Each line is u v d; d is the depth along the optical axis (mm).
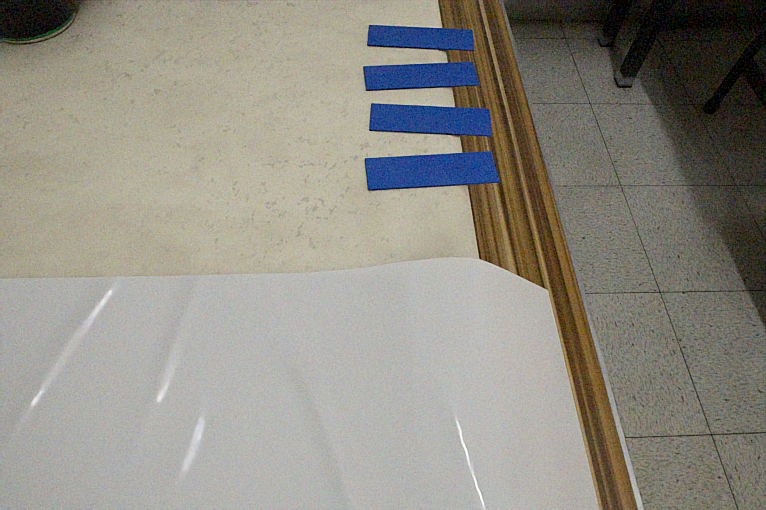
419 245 264
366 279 243
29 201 273
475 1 921
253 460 202
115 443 205
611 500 476
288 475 199
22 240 259
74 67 334
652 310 1082
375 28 363
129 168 288
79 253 256
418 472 193
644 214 1224
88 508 192
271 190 281
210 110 315
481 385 209
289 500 194
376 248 262
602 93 1461
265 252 259
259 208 274
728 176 1299
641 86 1484
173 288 244
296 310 238
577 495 211
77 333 230
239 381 220
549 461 209
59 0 338
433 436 199
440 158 296
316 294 243
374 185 283
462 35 361
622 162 1315
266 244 262
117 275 250
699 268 1144
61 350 225
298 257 258
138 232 264
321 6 379
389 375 216
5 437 205
